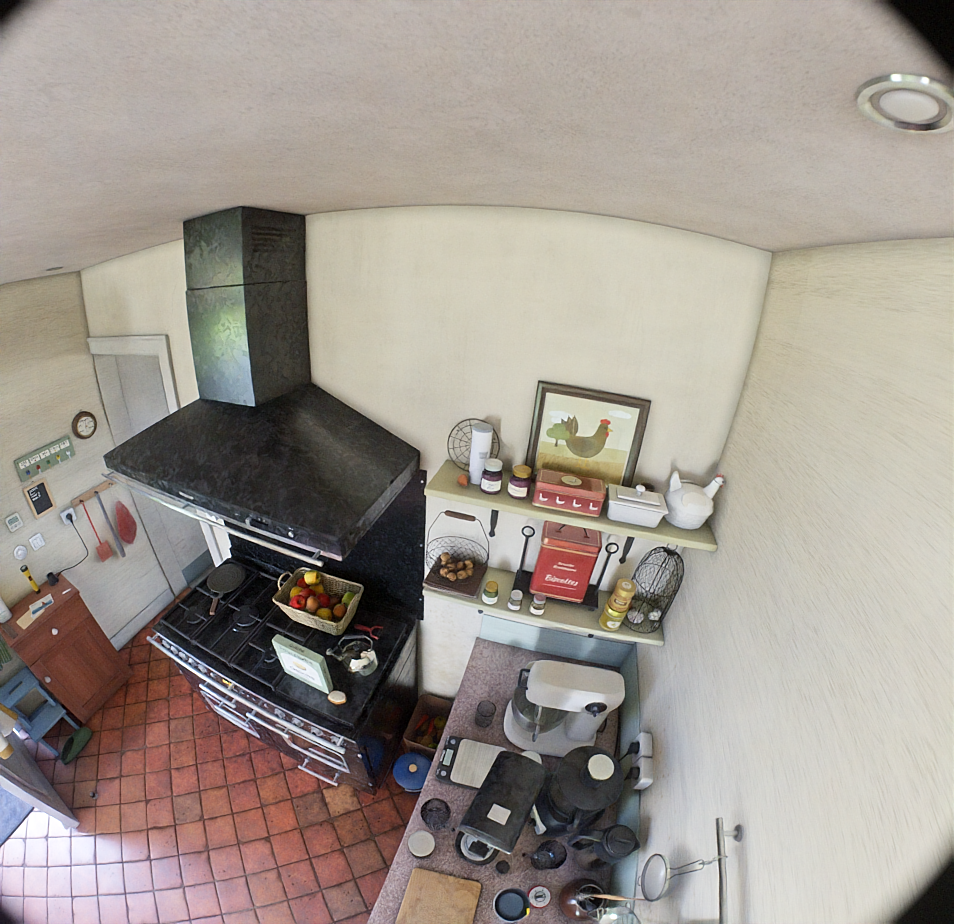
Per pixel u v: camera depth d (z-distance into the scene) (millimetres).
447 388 1127
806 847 243
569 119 321
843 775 256
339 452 1047
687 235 754
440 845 809
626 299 874
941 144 93
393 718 1510
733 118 222
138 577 2173
